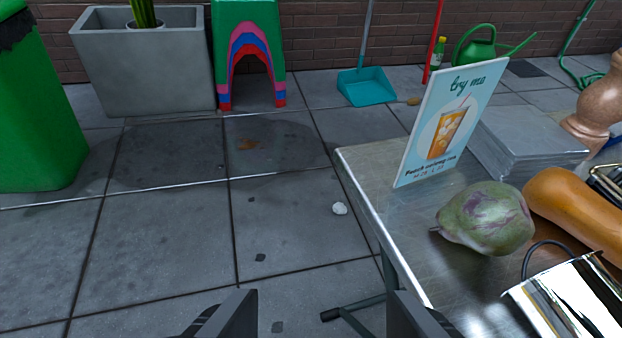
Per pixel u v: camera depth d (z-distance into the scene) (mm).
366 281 881
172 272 862
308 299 833
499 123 419
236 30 1242
